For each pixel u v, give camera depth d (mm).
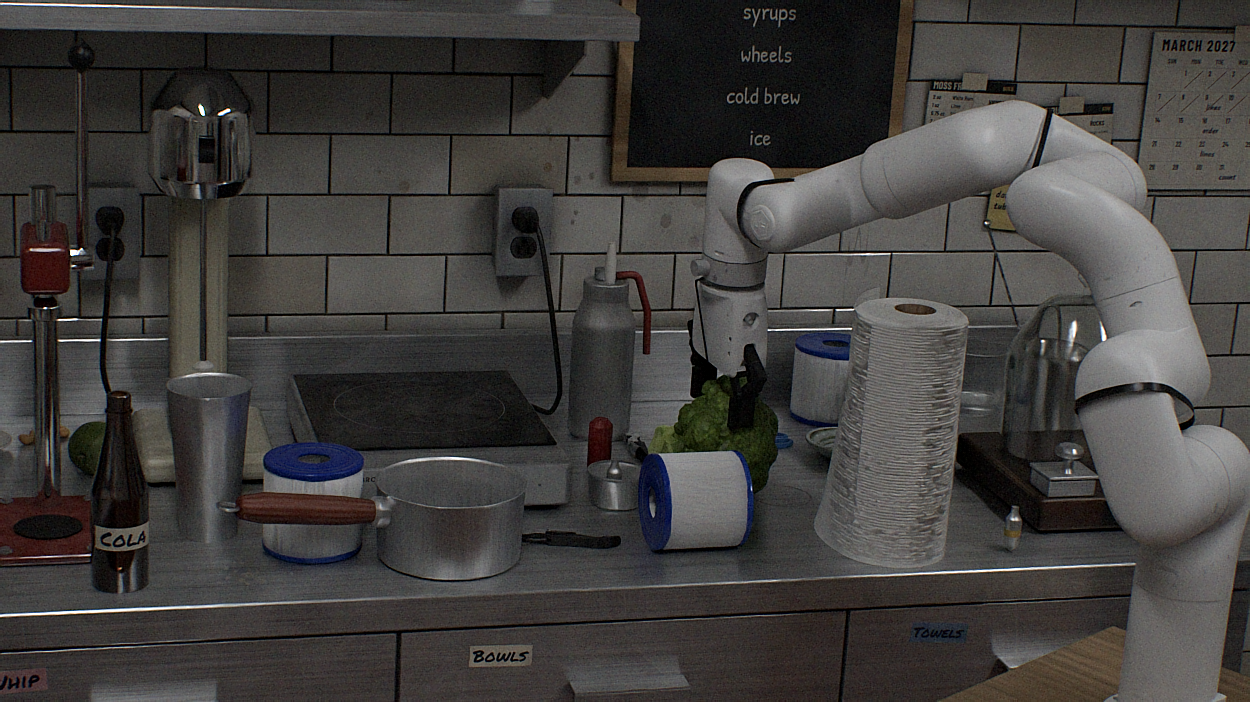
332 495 2307
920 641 2458
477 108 2822
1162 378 2041
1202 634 2141
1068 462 2560
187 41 2707
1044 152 2261
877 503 2421
